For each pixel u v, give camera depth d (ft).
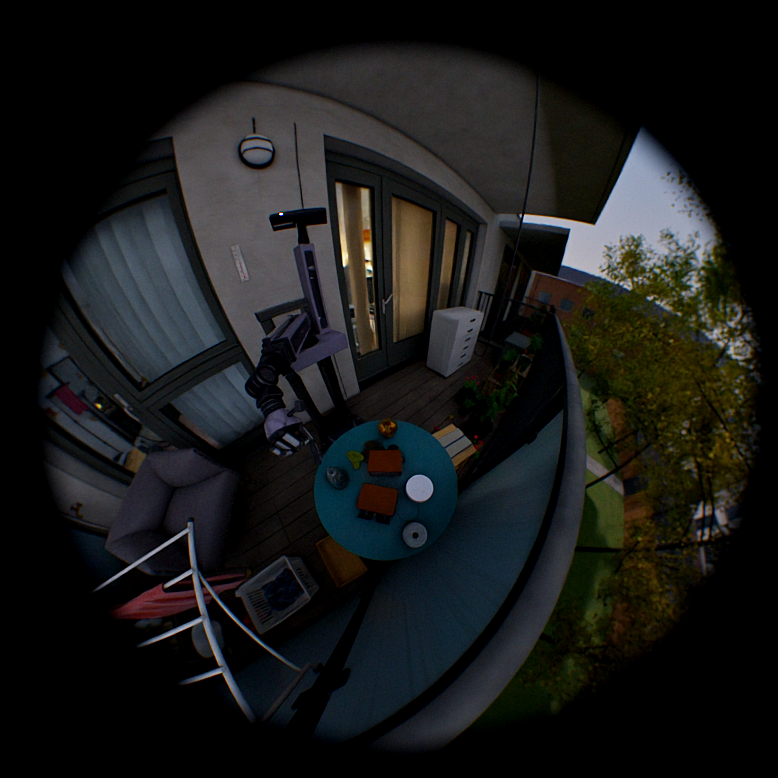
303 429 1.116
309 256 1.786
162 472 1.228
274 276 2.267
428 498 1.454
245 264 1.745
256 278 2.044
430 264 5.589
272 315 1.998
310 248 1.720
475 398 5.420
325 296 3.315
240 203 0.997
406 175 2.380
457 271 6.759
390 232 3.610
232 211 1.003
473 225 5.336
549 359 2.708
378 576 2.029
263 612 1.023
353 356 5.674
